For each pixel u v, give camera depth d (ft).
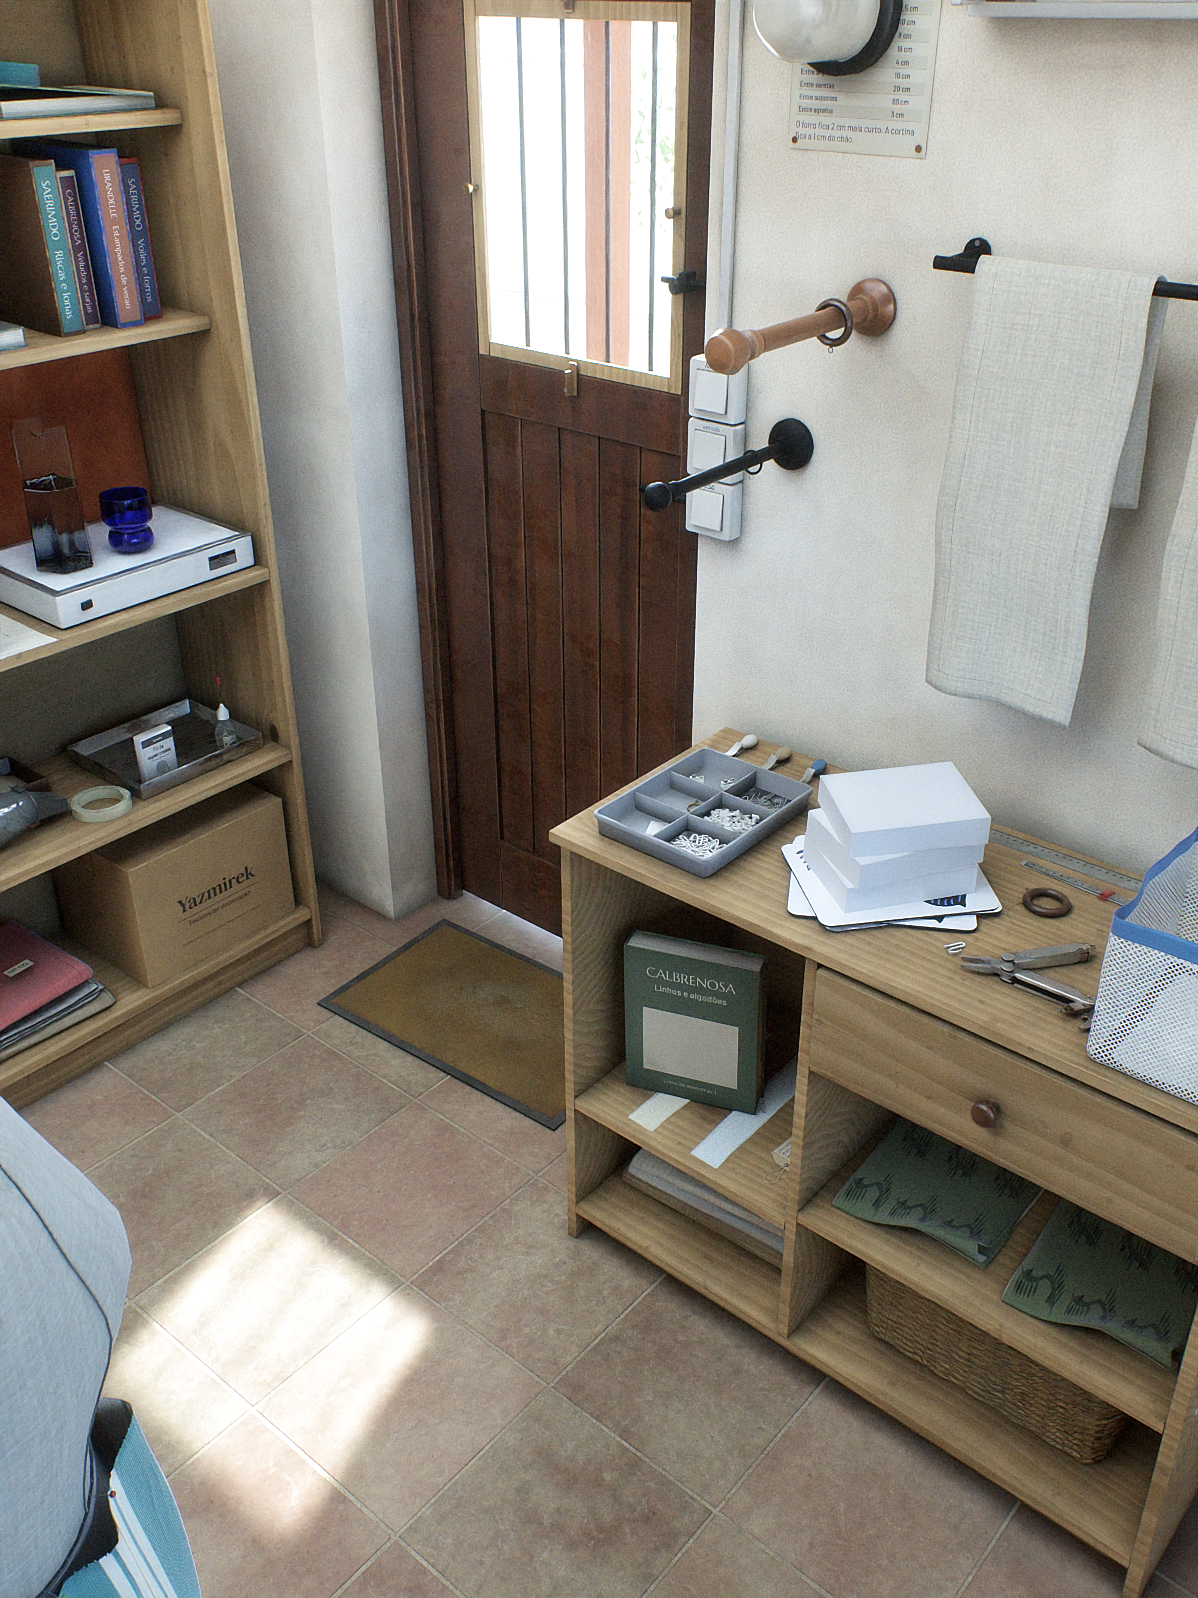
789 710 7.480
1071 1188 5.514
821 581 7.048
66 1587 2.745
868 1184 6.811
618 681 9.042
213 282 8.256
